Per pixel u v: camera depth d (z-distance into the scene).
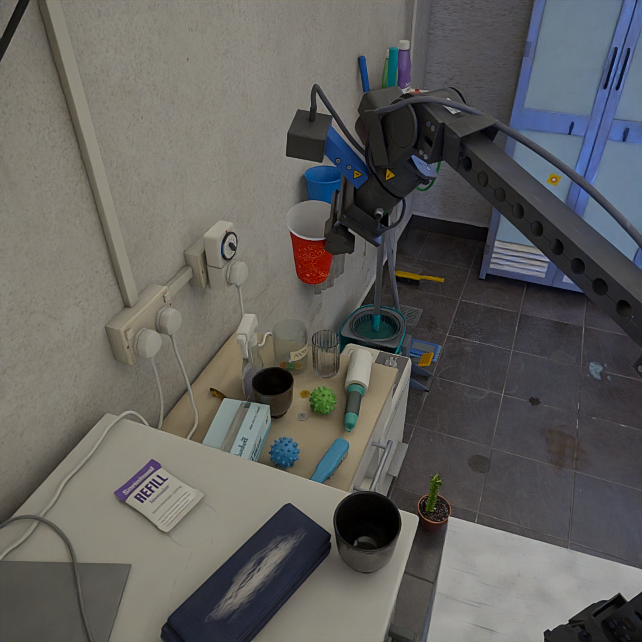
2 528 0.847
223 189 1.303
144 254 1.083
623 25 2.150
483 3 2.655
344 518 0.793
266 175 1.492
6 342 0.826
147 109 0.997
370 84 2.136
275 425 1.244
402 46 2.079
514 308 2.866
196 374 1.383
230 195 1.339
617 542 1.886
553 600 0.848
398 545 0.821
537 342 2.664
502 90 2.847
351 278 2.510
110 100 0.909
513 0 2.605
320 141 0.676
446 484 2.065
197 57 1.097
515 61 2.749
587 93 2.335
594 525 1.935
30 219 0.816
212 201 1.270
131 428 0.994
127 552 0.816
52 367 0.924
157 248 1.117
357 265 2.555
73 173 0.872
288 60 1.460
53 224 0.858
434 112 0.593
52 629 0.730
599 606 0.655
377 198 0.724
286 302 1.837
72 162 0.865
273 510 0.867
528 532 1.917
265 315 1.700
